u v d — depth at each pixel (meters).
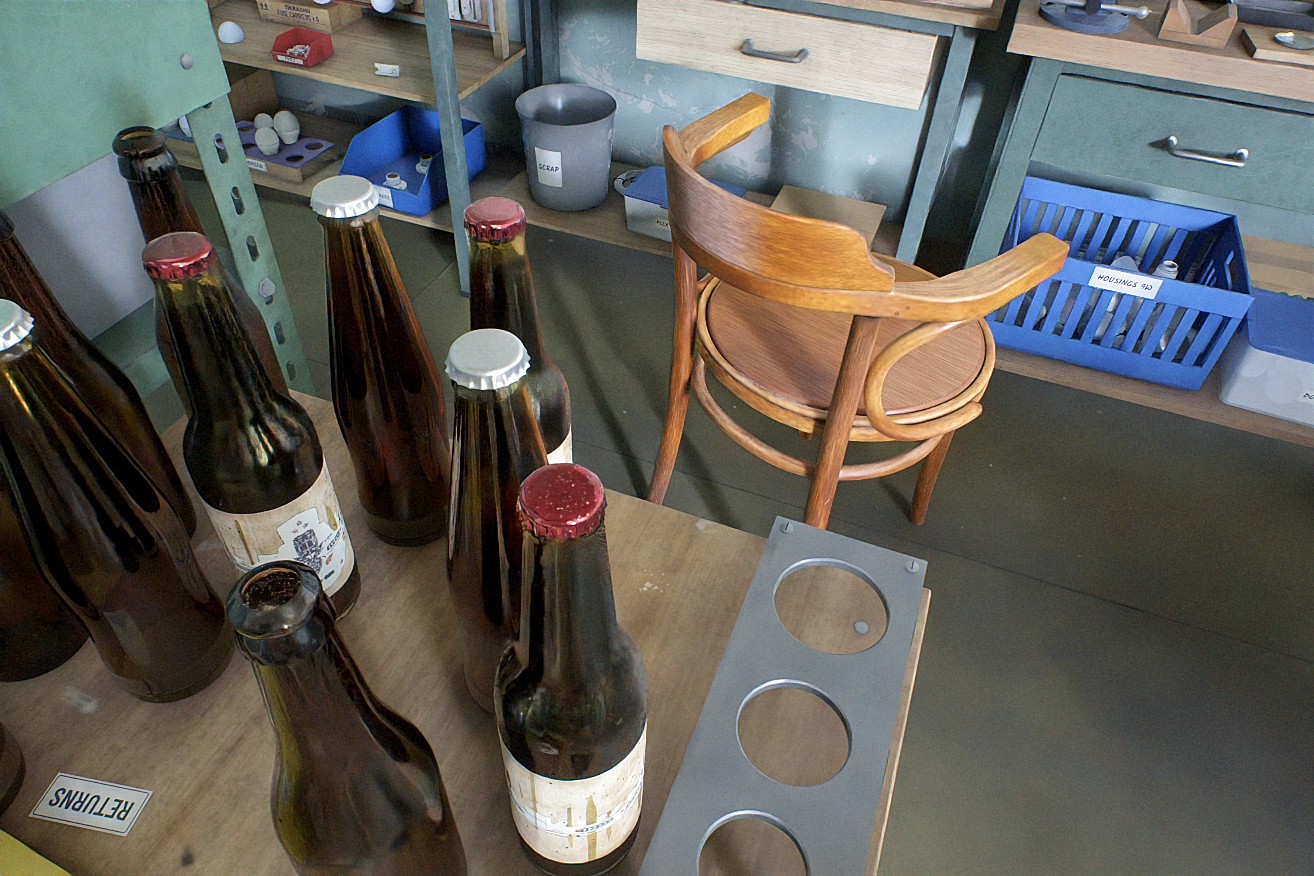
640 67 2.156
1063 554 1.610
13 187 0.472
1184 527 1.671
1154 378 1.647
